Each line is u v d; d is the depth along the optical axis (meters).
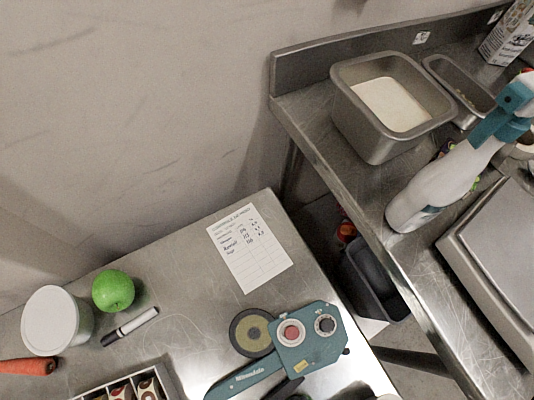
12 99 0.250
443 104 0.355
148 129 0.417
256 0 0.319
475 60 0.566
